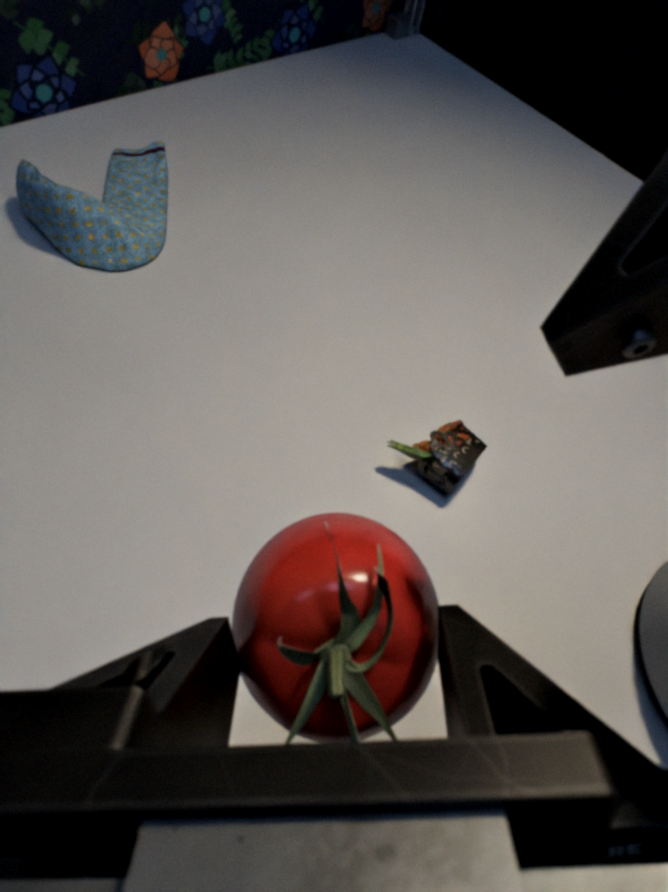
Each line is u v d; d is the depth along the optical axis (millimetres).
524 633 422
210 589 410
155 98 727
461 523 464
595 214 717
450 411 522
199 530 432
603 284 100
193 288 562
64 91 673
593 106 1885
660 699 395
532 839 64
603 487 500
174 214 615
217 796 62
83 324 521
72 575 402
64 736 70
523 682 100
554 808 60
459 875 56
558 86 1769
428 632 123
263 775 64
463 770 62
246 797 62
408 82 833
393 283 602
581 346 107
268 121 732
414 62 868
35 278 542
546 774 61
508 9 1083
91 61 668
